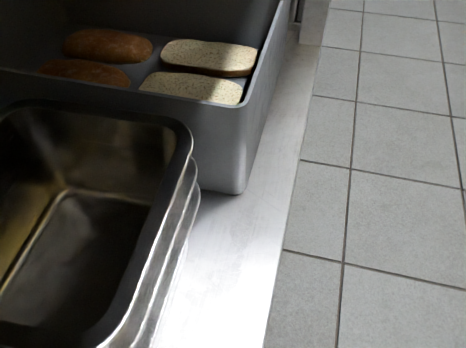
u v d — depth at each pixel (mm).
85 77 542
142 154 314
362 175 720
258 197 448
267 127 521
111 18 656
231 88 535
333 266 605
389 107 844
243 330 354
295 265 607
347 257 615
